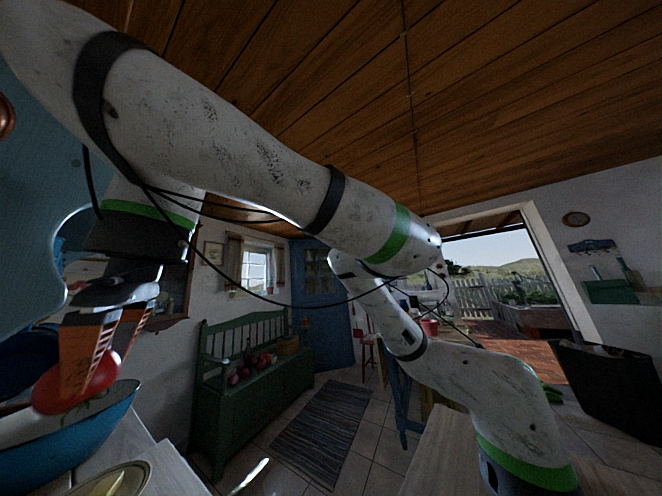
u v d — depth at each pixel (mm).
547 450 288
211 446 1103
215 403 1163
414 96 760
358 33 553
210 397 1210
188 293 1336
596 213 1491
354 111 803
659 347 1230
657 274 1284
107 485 243
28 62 107
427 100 782
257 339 1862
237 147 159
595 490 319
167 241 225
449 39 587
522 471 295
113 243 191
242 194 187
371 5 500
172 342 1303
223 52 570
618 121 994
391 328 457
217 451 1044
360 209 213
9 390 315
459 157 1180
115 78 120
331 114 808
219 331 1556
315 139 941
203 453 1212
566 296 1609
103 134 133
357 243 234
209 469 1096
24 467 266
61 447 291
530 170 1412
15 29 102
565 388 1539
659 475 868
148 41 532
